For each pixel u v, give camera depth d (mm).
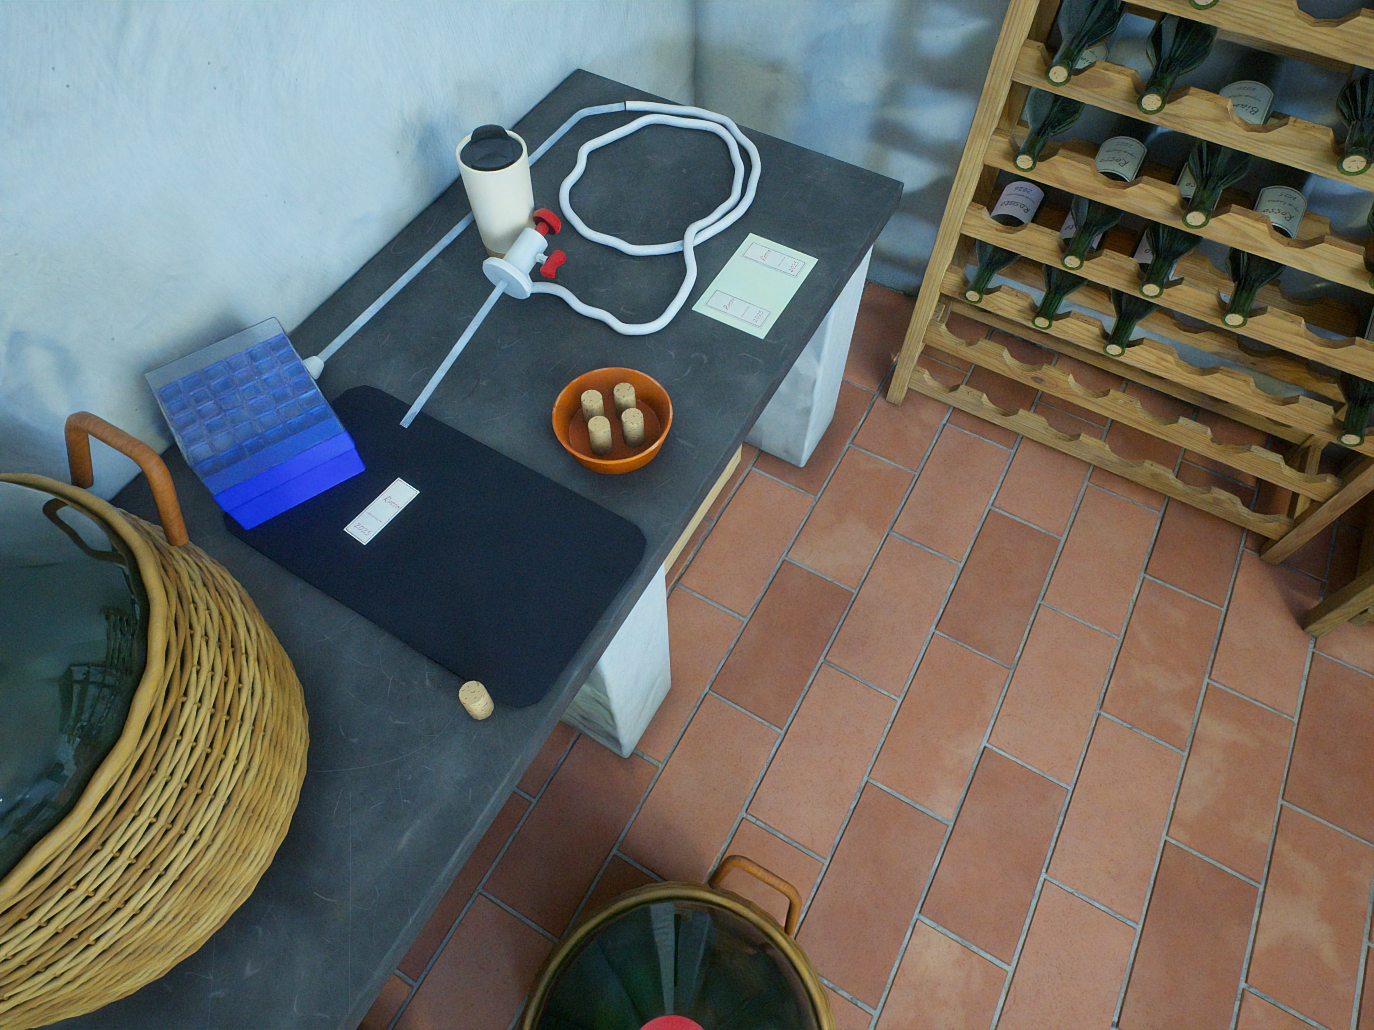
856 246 1136
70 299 802
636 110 1279
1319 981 1178
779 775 1319
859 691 1389
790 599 1473
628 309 1076
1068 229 1386
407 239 1141
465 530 905
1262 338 1206
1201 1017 1155
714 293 1088
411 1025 1148
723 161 1225
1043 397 1703
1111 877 1245
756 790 1309
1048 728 1358
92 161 767
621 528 907
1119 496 1586
